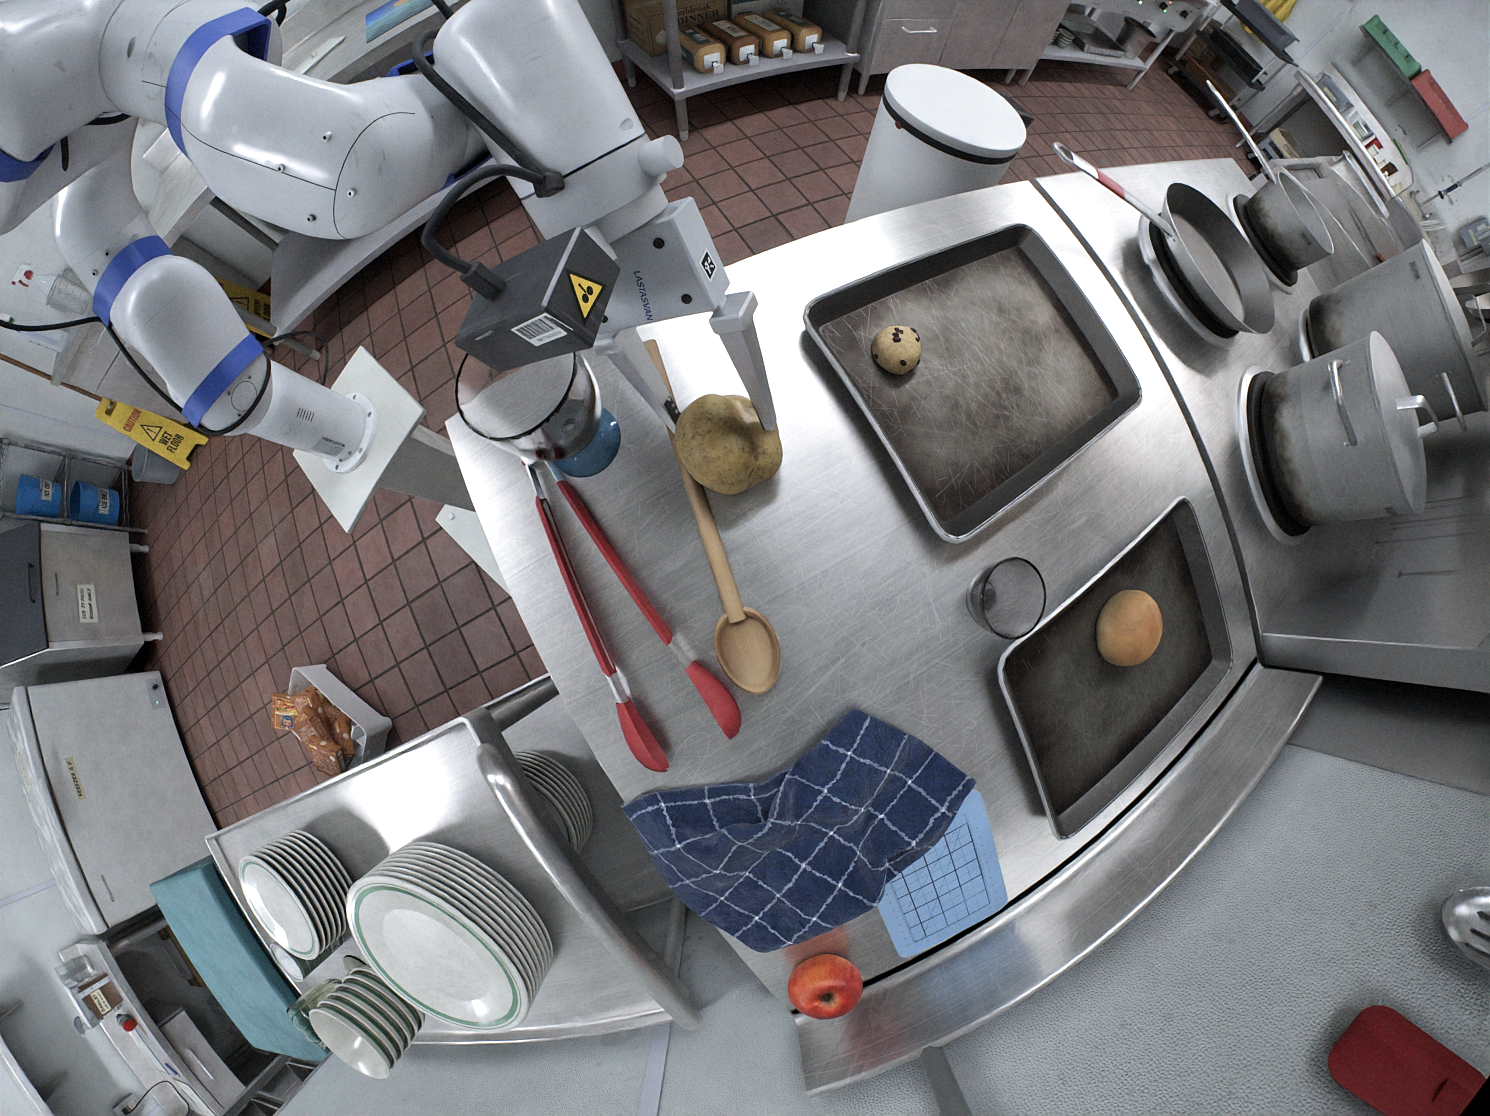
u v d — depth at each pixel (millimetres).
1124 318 399
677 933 548
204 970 356
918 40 1117
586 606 372
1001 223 410
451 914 325
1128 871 289
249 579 1291
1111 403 387
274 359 1376
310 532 1303
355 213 126
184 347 197
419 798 439
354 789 439
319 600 1281
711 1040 368
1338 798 161
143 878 634
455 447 392
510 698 759
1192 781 320
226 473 1334
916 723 367
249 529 1309
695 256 219
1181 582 370
